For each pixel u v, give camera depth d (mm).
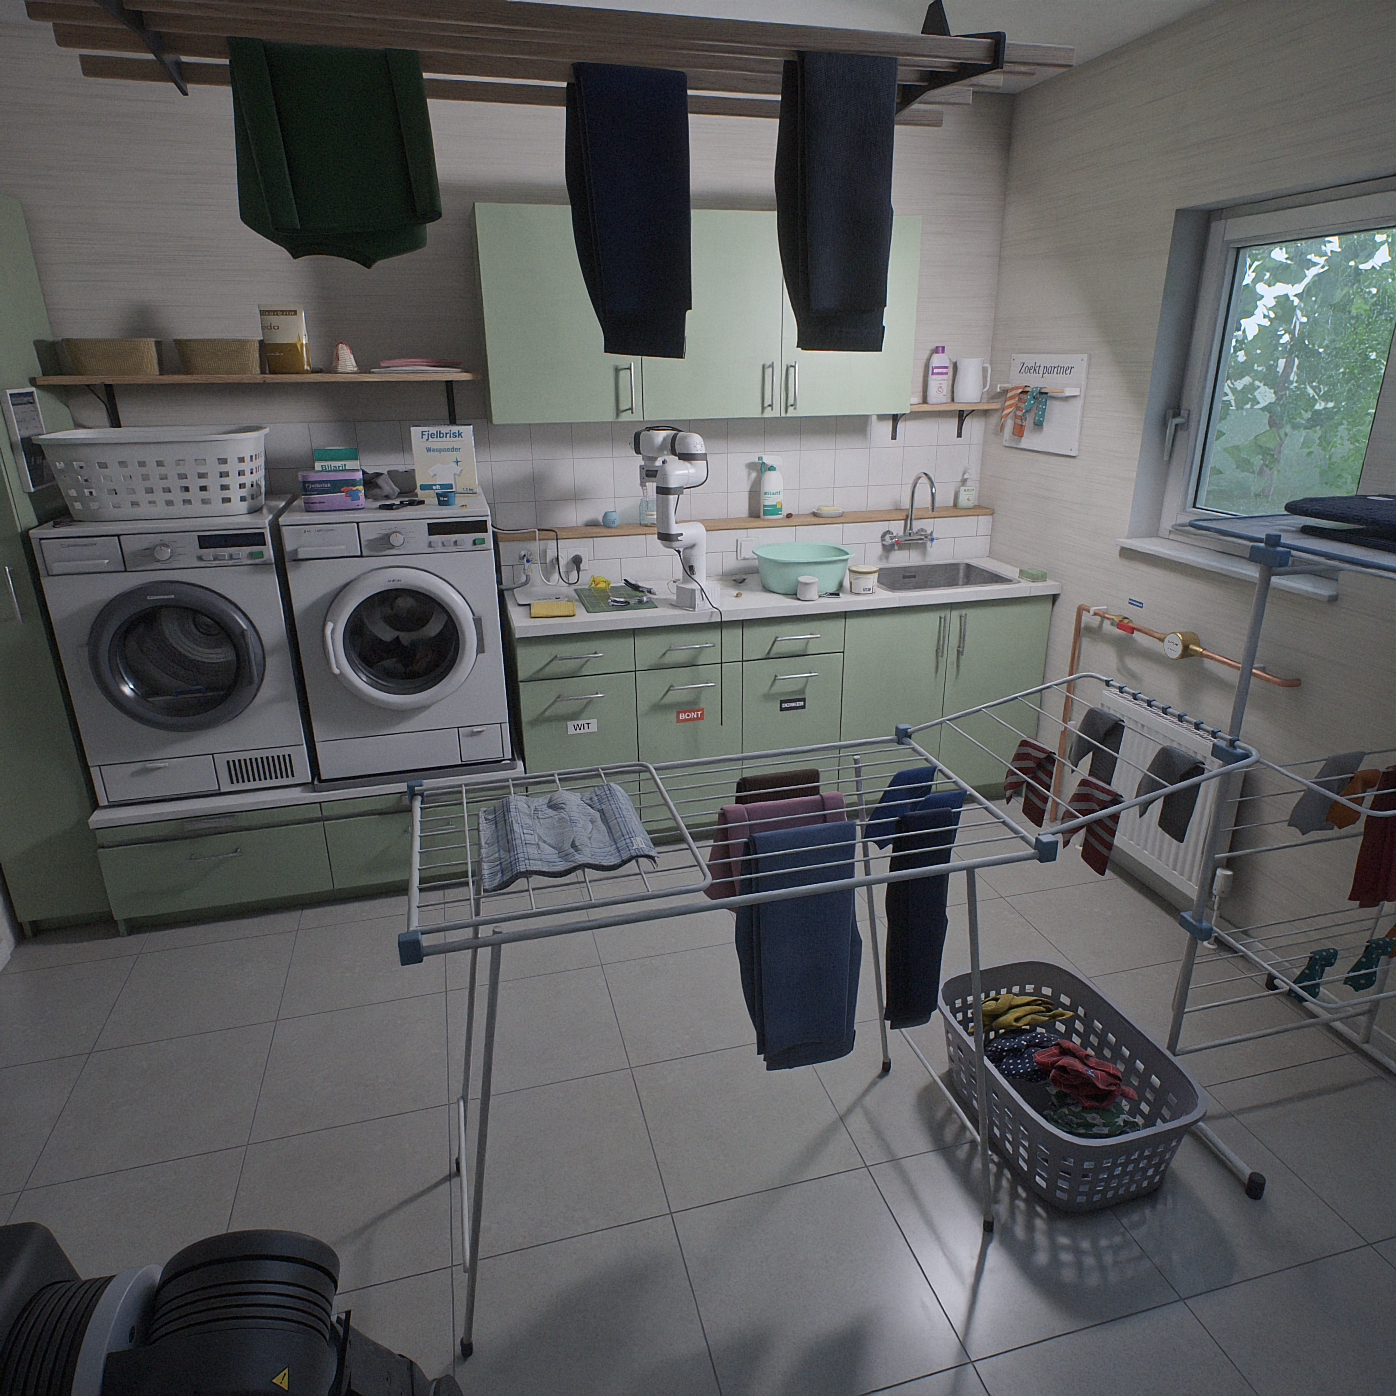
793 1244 1937
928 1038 2511
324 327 3168
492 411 3079
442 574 2915
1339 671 2447
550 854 1585
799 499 3806
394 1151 2171
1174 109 2794
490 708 3097
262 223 1350
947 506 3982
